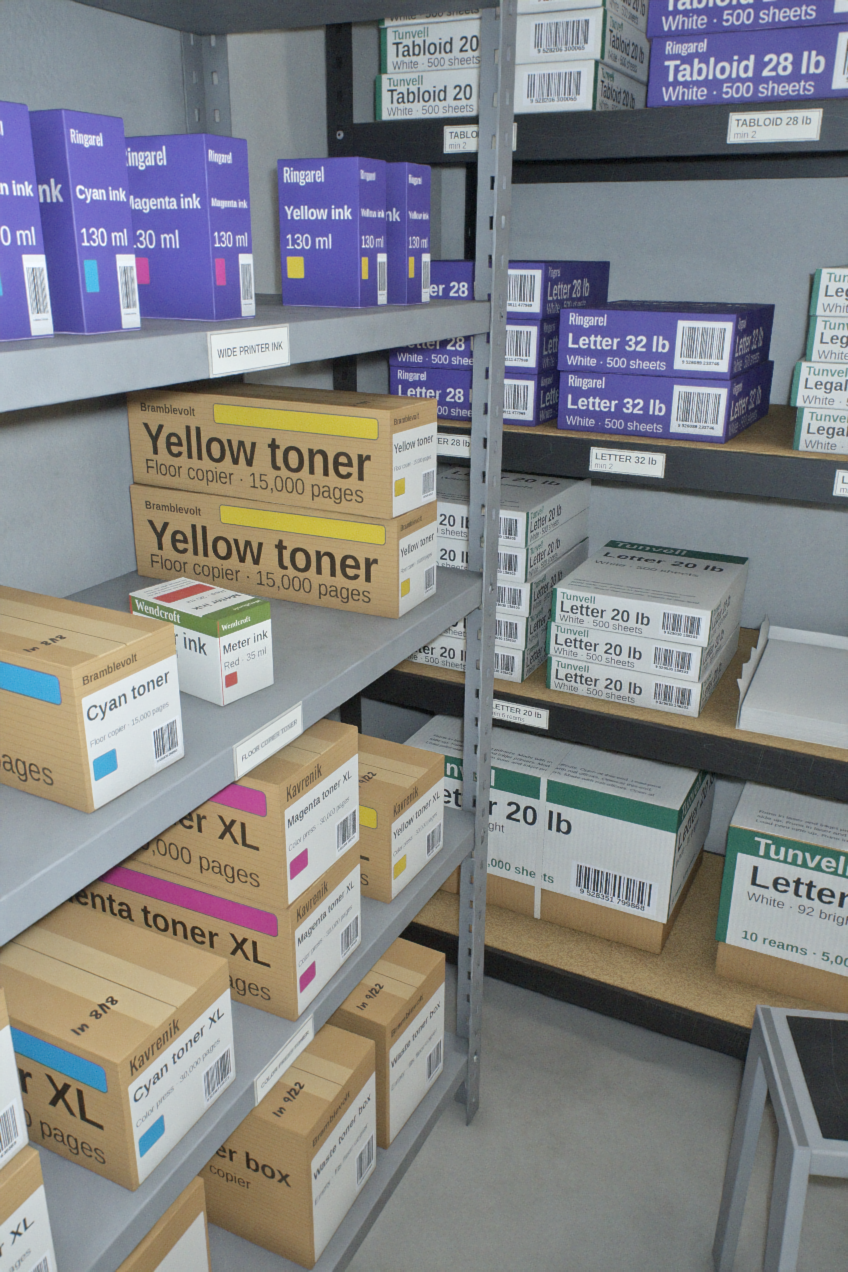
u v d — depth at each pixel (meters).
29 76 0.984
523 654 1.486
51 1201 0.774
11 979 0.820
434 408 1.036
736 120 1.106
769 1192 1.347
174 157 0.727
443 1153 1.401
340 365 1.413
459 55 1.222
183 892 0.962
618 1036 1.612
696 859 1.787
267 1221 1.115
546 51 1.177
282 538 1.070
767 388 1.450
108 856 0.669
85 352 0.580
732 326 1.213
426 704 1.528
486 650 1.204
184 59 1.133
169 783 0.721
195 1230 1.020
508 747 1.694
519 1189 1.348
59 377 0.567
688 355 1.245
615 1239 1.281
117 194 0.636
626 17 1.210
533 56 1.185
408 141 1.277
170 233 0.748
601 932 1.645
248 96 1.274
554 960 1.597
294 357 0.764
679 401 1.267
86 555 1.156
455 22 1.213
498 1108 1.475
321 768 0.922
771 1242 0.985
